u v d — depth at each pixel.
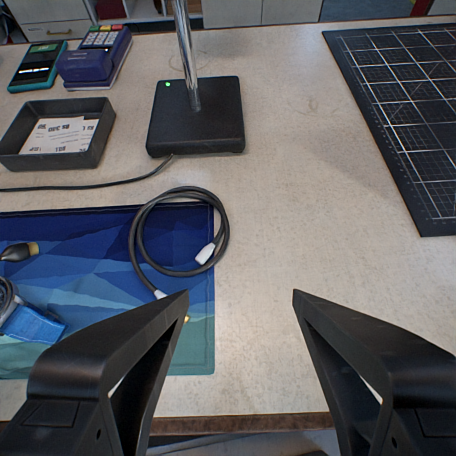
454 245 0.270
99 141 0.352
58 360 0.068
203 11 1.485
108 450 0.069
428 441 0.054
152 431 0.203
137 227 0.292
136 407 0.092
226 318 0.244
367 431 0.084
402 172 0.318
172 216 0.304
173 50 0.500
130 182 0.332
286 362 0.223
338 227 0.287
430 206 0.291
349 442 0.083
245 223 0.295
